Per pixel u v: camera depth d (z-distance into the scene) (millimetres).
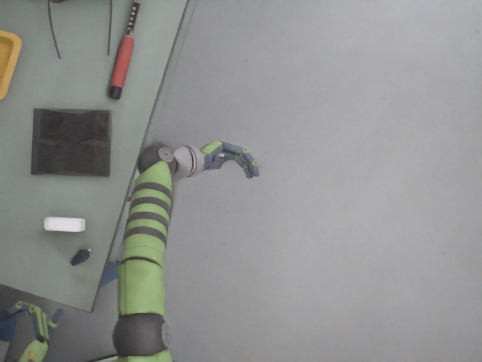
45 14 2155
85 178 2142
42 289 2133
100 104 2148
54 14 2155
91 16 2155
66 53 2152
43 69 2150
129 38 2127
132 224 1763
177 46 2789
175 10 2156
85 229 2138
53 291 2133
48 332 1808
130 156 2144
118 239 2768
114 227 2138
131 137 2146
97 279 2134
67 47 2152
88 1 2156
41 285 2133
